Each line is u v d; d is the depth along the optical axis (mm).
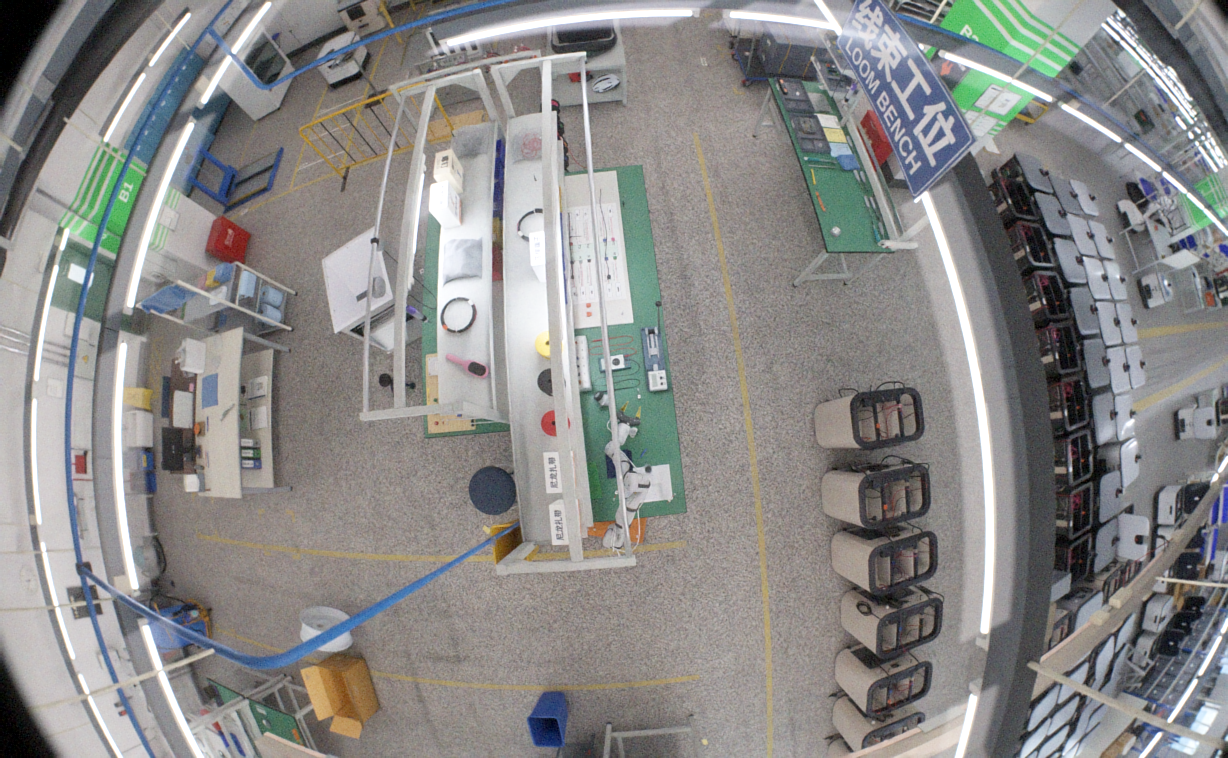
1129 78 4561
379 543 3170
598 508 2476
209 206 3753
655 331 2567
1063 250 3053
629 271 2697
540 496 1804
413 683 2962
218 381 2607
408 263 1573
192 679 2690
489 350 1899
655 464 2518
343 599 3071
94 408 776
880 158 3457
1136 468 2673
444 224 1947
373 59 4068
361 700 2678
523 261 1966
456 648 3039
